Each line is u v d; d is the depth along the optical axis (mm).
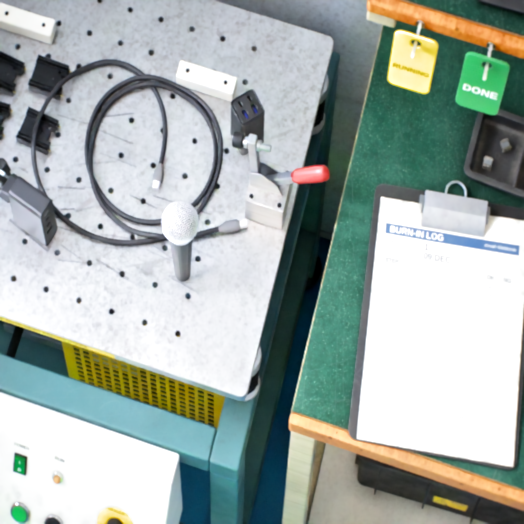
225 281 2195
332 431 2046
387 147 2188
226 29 2334
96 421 2248
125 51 2322
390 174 2173
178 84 2295
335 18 2477
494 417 2047
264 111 2201
